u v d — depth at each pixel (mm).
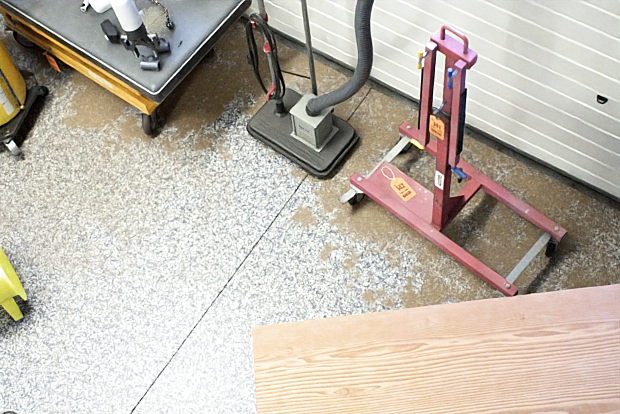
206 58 4412
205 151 4186
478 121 4040
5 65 4014
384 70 4152
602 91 3429
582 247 3844
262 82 4011
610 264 3802
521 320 2691
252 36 3737
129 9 3499
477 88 3858
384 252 3902
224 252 3959
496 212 3943
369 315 2734
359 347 2693
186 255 3967
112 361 3783
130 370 3760
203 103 4301
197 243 3988
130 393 3718
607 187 3875
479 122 4042
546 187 3977
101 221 4070
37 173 4204
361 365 2669
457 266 3849
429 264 3863
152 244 4002
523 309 2705
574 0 3153
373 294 3824
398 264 3873
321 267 3894
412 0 3653
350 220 3980
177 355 3773
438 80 3973
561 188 3969
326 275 3877
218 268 3928
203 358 3759
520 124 3883
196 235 4005
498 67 3670
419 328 2705
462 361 2652
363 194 3964
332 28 4129
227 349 3768
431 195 3837
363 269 3876
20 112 4217
